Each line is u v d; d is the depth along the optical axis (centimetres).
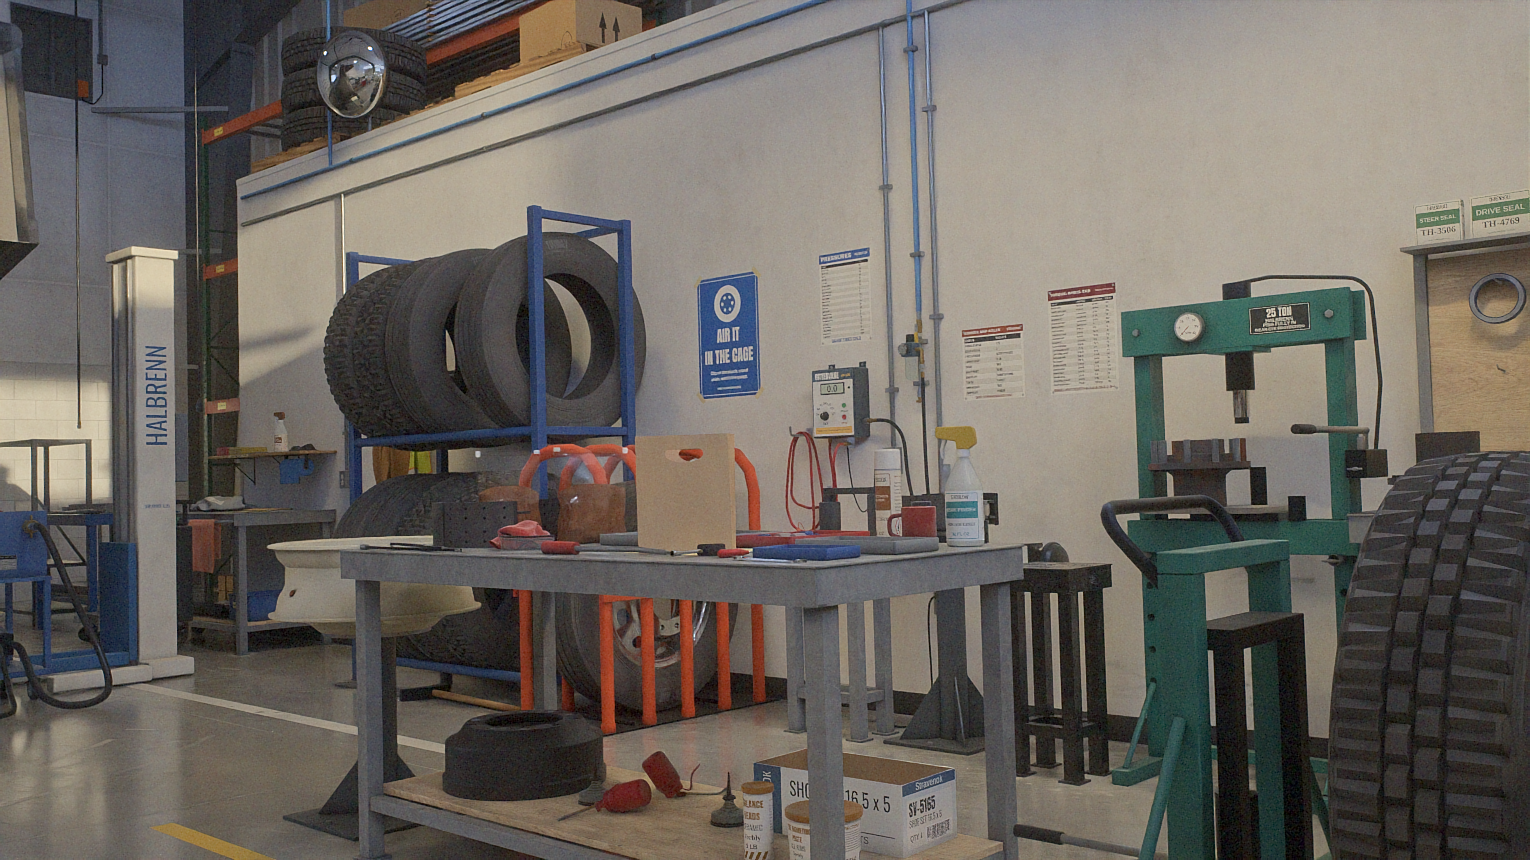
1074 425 533.6
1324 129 468.1
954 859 298.0
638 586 298.7
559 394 731.6
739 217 660.2
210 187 1483.1
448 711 629.0
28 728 614.1
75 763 531.3
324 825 418.3
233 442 1464.1
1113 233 522.8
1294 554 430.9
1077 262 533.3
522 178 779.4
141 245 1460.8
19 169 731.6
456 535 376.4
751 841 299.8
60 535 1387.1
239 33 1413.5
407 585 413.7
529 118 775.4
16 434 1360.9
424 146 848.7
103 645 781.4
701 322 677.6
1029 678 546.6
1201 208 498.4
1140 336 468.8
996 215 559.2
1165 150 508.4
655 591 294.9
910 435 588.4
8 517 692.5
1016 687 466.3
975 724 528.1
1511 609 188.5
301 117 967.3
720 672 611.0
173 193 1488.9
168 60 1491.6
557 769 368.5
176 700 684.6
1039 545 521.6
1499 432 425.5
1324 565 466.8
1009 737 313.7
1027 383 548.4
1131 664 516.0
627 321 673.4
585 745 375.8
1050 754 477.7
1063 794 437.0
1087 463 529.5
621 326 674.7
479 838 345.7
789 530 636.1
